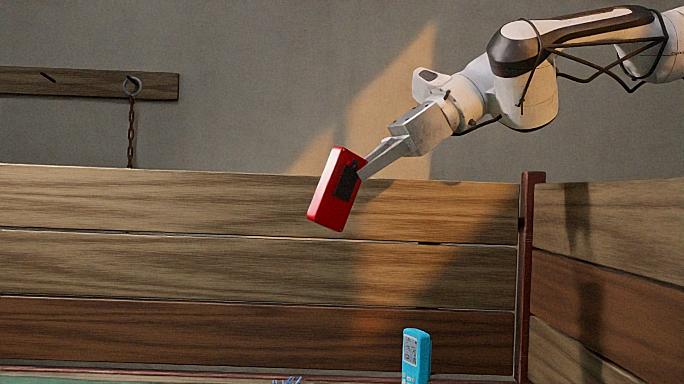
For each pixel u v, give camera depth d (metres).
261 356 1.315
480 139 2.467
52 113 2.444
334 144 2.459
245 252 1.314
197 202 1.313
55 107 2.444
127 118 2.448
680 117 2.478
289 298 1.316
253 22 2.454
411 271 1.319
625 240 0.897
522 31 0.990
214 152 2.453
